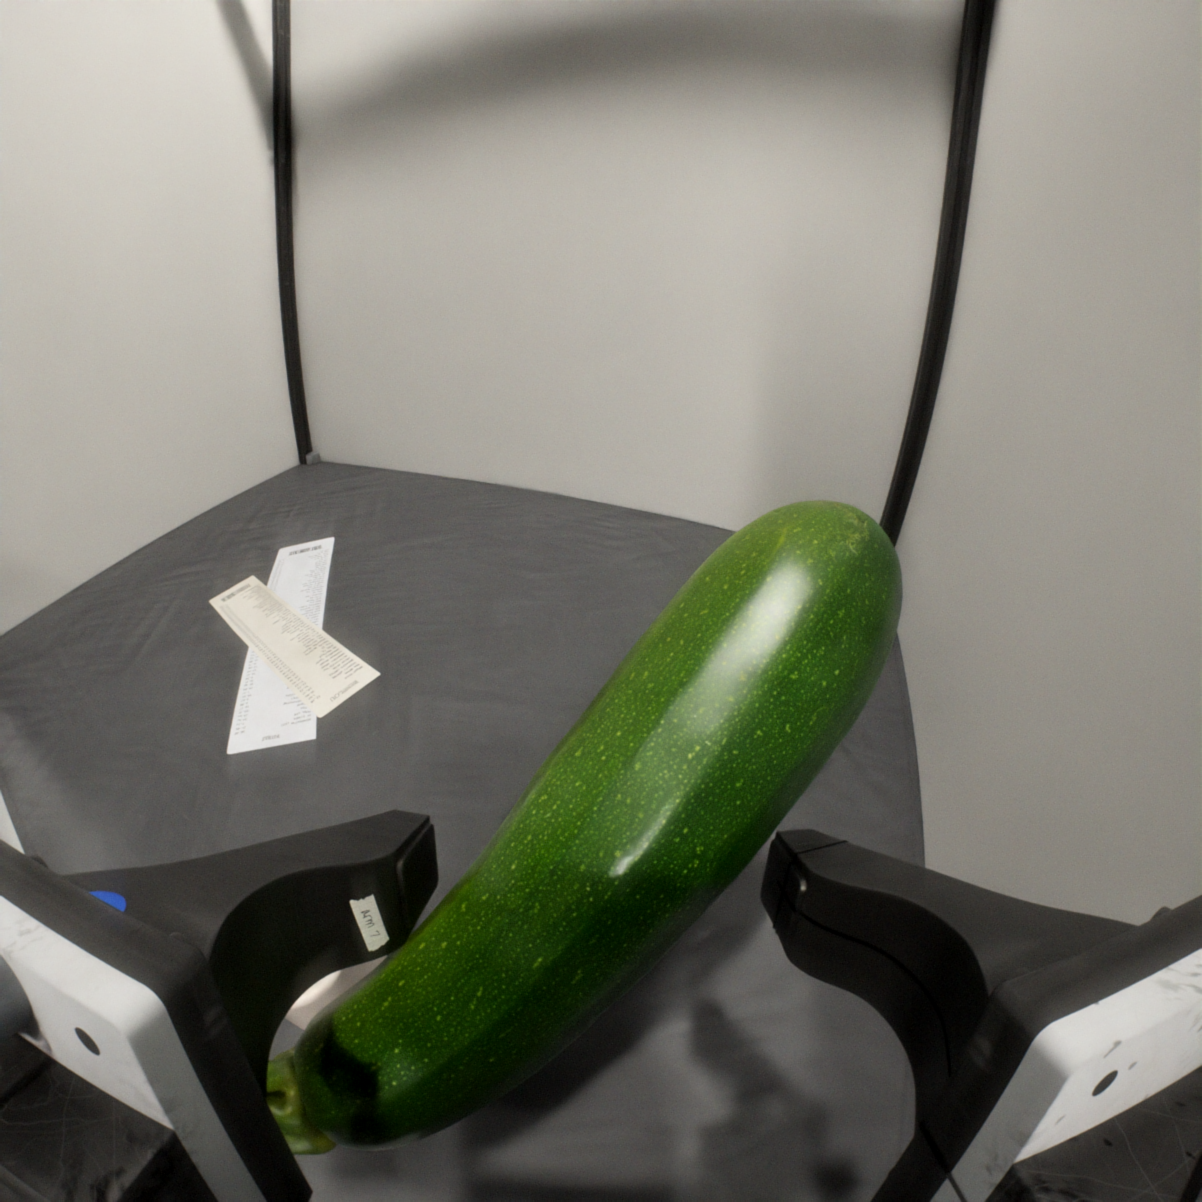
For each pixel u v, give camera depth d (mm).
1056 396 156
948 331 312
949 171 236
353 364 579
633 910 68
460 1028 56
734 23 228
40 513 309
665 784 75
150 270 337
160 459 449
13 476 270
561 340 474
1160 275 79
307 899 58
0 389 233
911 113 227
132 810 186
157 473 451
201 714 258
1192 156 55
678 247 380
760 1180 91
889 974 54
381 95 345
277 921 51
